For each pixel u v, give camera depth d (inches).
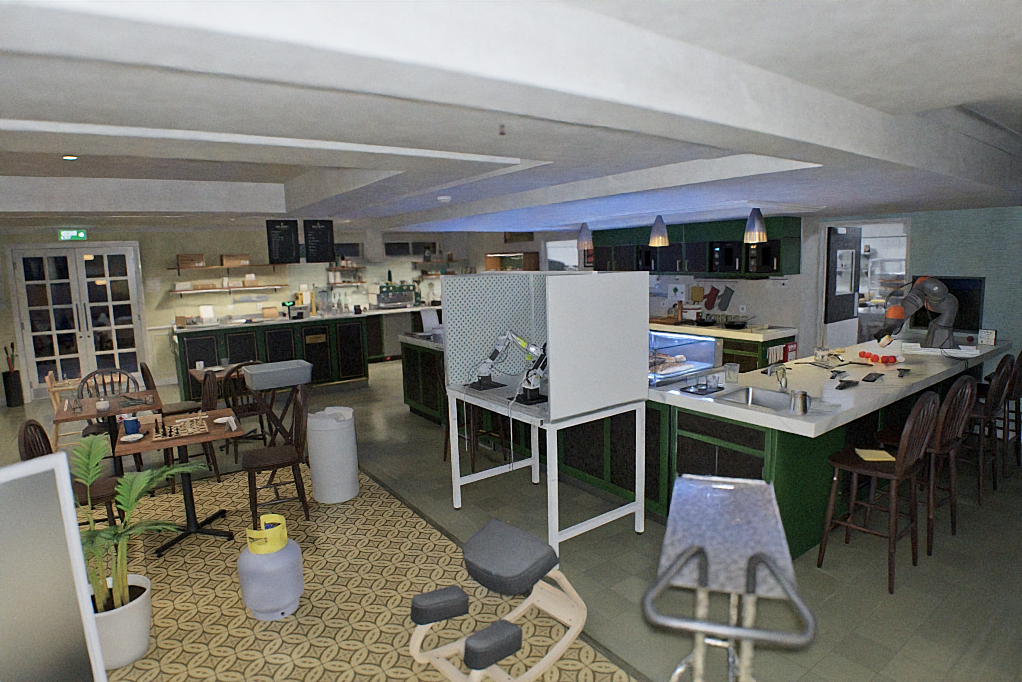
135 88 57.04
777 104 70.51
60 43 34.44
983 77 69.79
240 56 39.10
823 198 156.41
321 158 103.30
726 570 59.01
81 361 317.61
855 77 70.88
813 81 72.74
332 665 96.38
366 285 410.75
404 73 44.56
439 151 106.70
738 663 82.28
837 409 116.20
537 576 89.99
